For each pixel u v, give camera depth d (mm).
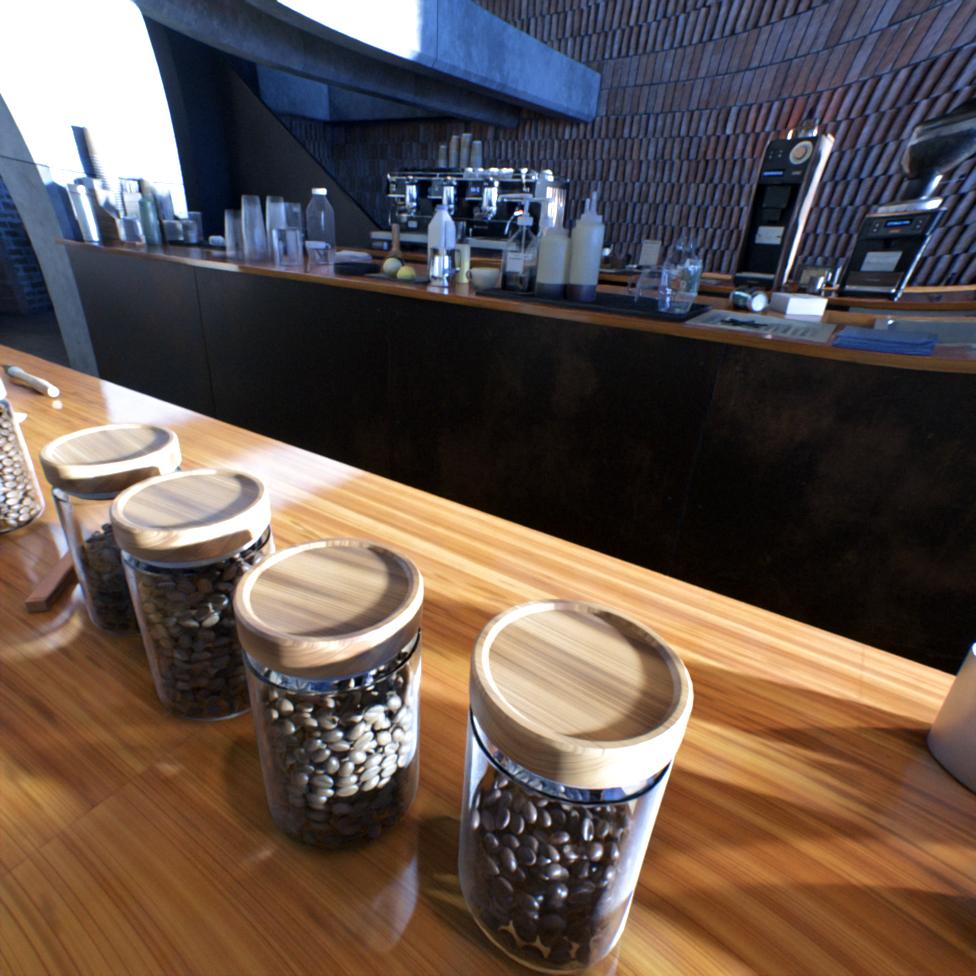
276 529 579
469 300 1688
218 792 321
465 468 1958
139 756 339
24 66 2719
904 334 1277
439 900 276
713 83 5018
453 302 1720
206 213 5352
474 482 1957
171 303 2563
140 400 916
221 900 274
